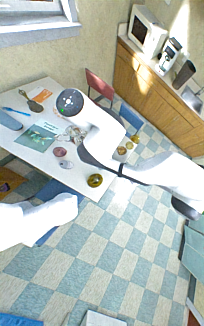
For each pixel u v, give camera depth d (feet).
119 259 4.109
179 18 3.906
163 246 5.056
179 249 5.381
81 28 2.660
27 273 3.023
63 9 2.337
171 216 5.780
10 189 3.263
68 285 3.304
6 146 1.988
